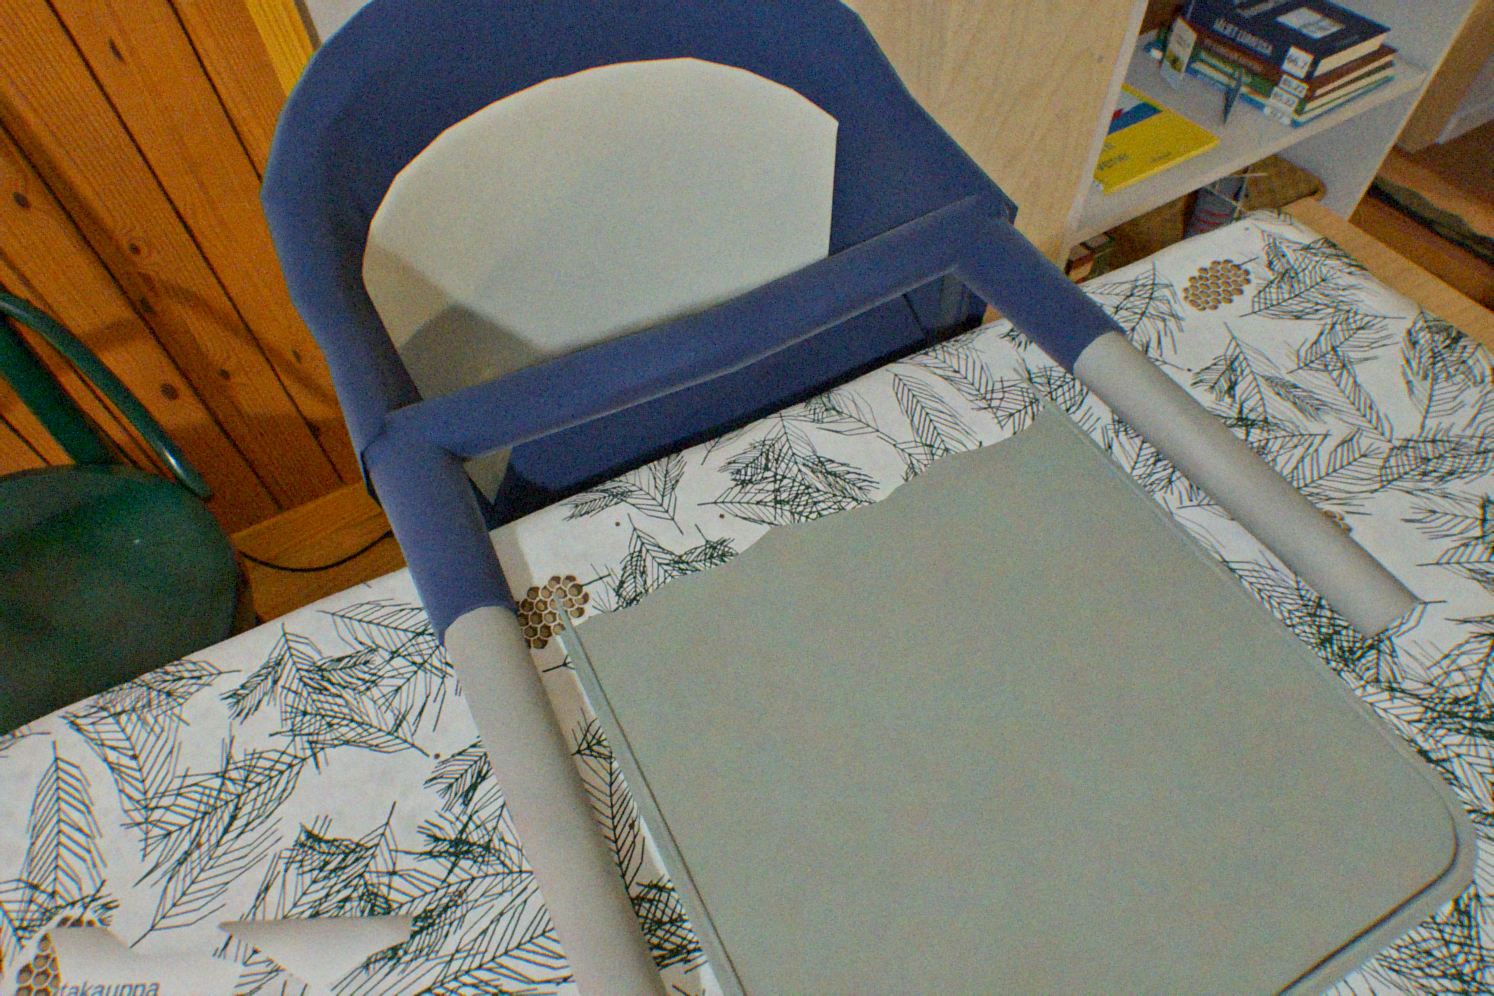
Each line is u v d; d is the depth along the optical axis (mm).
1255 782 333
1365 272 499
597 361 432
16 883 328
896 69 824
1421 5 1208
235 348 1079
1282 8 1212
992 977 297
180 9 828
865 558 399
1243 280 496
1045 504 413
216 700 366
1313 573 369
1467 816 322
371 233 502
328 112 468
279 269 1041
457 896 321
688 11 544
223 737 358
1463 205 1560
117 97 849
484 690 341
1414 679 356
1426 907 305
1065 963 299
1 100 806
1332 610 376
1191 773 336
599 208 612
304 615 390
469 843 332
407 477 396
